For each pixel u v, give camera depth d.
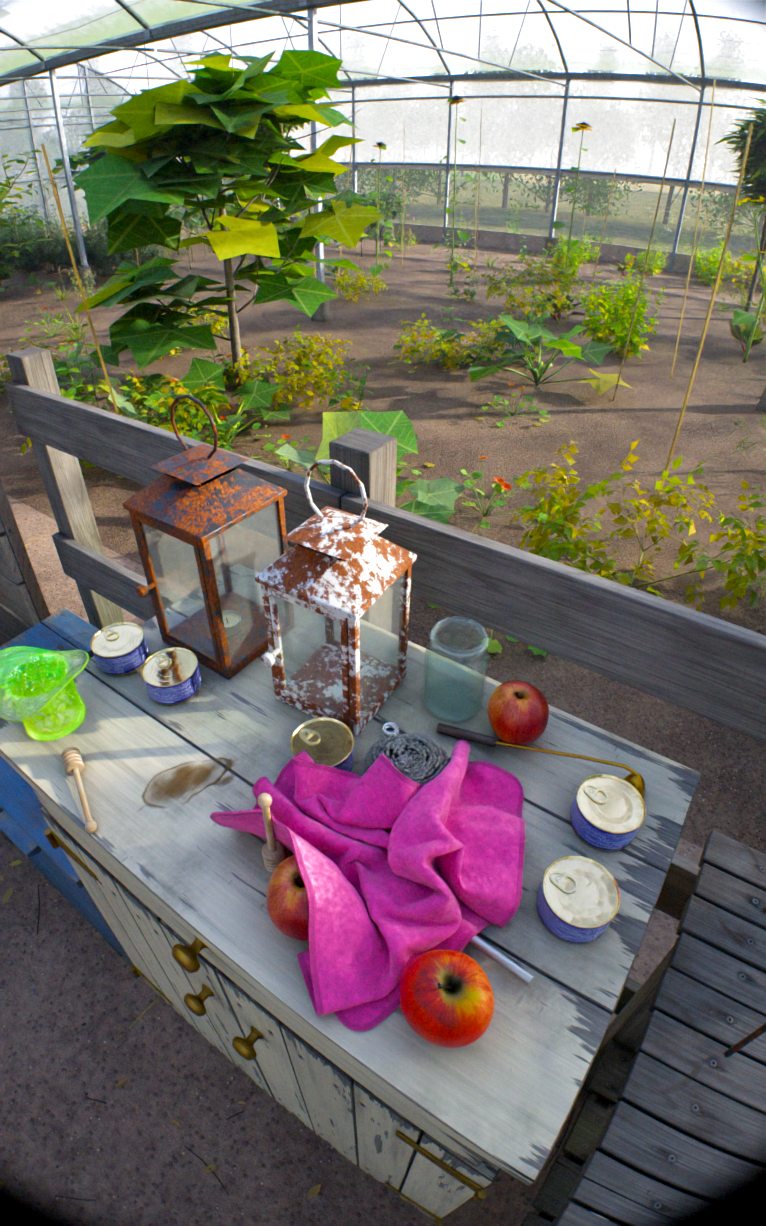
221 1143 1.016
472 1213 0.921
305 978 0.488
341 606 0.602
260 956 0.513
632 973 1.267
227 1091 1.092
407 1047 0.455
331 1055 0.549
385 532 0.829
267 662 0.681
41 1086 1.072
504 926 0.534
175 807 0.634
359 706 0.684
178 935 0.678
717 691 0.651
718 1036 0.512
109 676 0.790
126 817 0.623
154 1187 0.944
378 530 0.638
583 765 0.677
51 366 1.290
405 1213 0.925
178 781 0.660
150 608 1.371
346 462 0.838
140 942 0.885
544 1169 0.976
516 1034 0.461
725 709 0.655
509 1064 0.443
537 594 0.731
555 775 0.666
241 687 0.775
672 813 0.624
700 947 0.583
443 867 0.541
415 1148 0.562
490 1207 0.928
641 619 0.665
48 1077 1.088
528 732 0.662
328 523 0.629
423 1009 0.430
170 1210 0.913
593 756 0.686
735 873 0.647
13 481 3.192
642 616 0.663
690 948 0.582
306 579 0.623
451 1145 0.489
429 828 0.530
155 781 0.660
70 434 1.207
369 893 0.517
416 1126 0.527
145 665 0.758
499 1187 0.956
